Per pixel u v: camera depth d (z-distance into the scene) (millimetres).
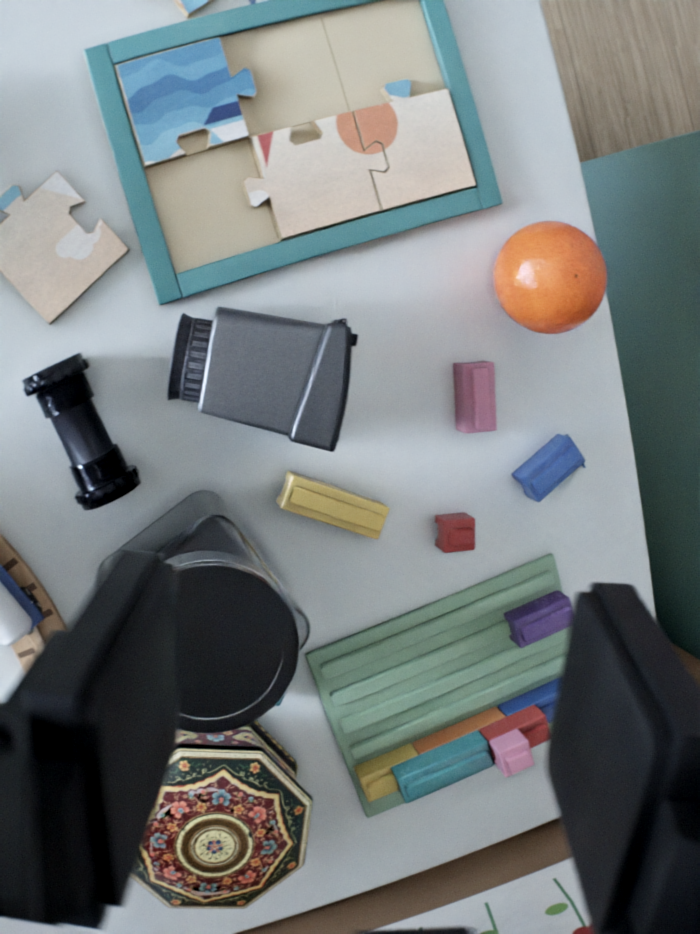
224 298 558
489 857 695
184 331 500
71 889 78
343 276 574
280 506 573
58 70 504
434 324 596
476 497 626
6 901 55
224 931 642
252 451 580
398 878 672
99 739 81
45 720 79
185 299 552
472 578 637
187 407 565
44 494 551
